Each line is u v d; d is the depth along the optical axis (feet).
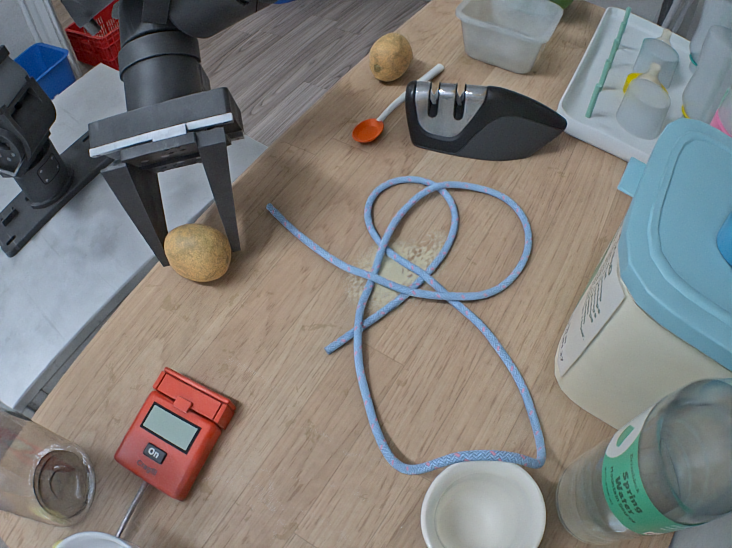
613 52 1.590
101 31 7.049
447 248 1.257
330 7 7.166
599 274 0.896
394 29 6.748
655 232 0.700
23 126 1.326
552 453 1.006
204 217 1.367
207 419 1.025
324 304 1.212
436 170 1.418
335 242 1.302
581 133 1.440
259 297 1.228
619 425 0.993
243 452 1.036
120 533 0.913
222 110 0.998
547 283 1.217
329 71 6.251
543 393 1.076
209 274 1.172
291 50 6.559
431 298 1.174
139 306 1.227
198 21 0.944
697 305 0.637
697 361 0.684
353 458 1.024
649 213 0.724
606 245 1.269
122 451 0.982
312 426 1.062
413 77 1.645
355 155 1.458
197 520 0.960
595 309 0.845
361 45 6.547
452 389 1.092
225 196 1.109
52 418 1.075
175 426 1.009
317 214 1.351
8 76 1.232
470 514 0.936
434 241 1.293
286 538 0.941
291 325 1.186
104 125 0.973
